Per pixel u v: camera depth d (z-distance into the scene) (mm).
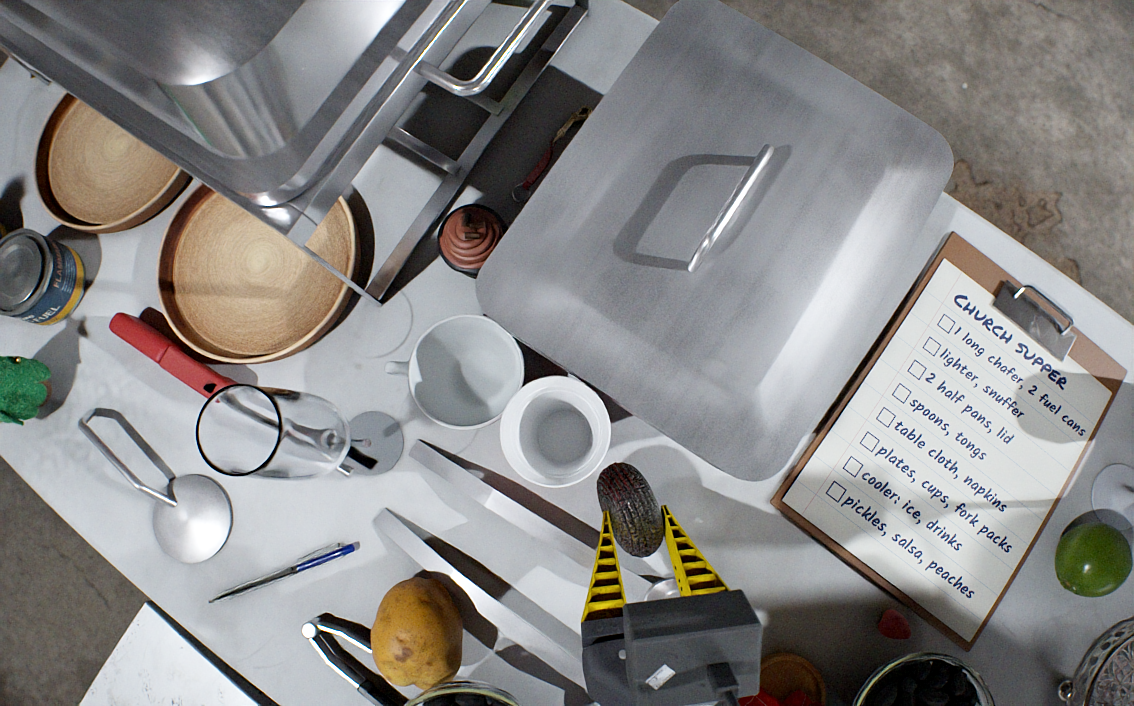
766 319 439
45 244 521
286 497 537
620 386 438
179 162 351
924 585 519
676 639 294
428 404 504
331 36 312
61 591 1247
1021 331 554
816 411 435
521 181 582
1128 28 1470
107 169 579
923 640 517
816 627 519
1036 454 536
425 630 457
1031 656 513
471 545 531
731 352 436
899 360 550
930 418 541
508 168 584
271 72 295
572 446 542
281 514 535
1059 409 542
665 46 480
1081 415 541
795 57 479
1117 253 1366
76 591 1247
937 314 556
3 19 347
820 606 522
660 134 462
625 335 439
